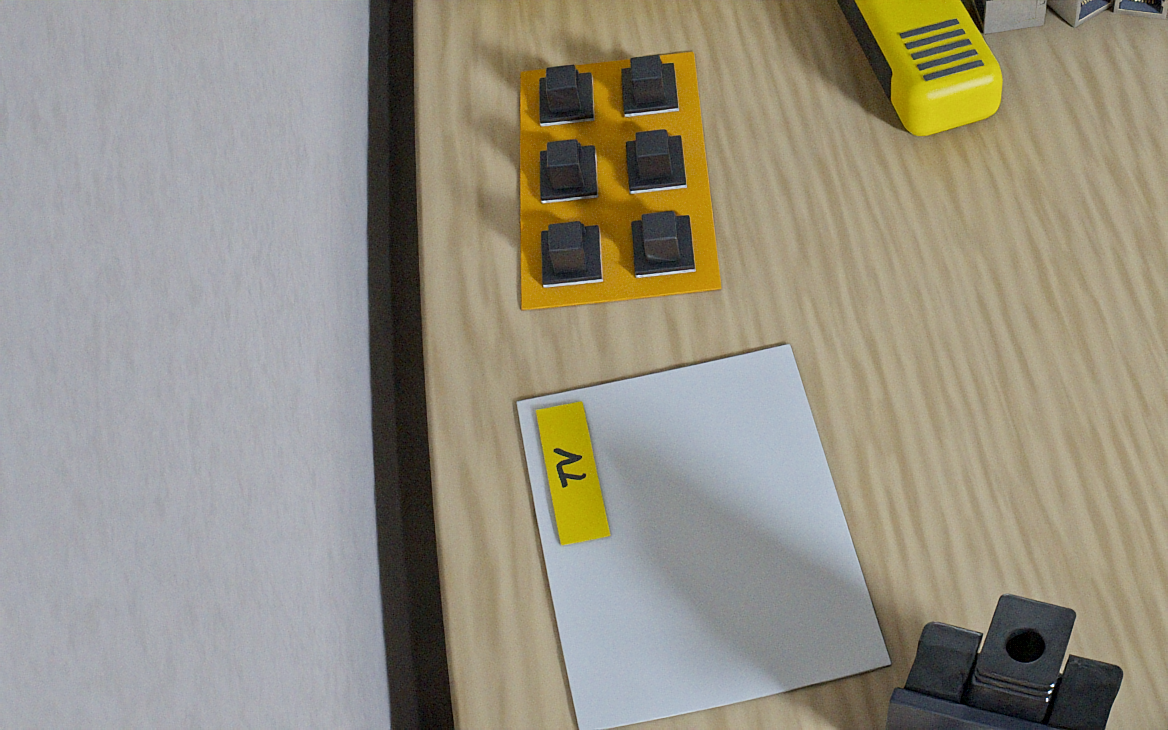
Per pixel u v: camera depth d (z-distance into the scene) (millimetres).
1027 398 387
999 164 450
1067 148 453
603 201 445
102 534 192
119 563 196
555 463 375
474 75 489
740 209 442
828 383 394
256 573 263
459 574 352
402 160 554
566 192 444
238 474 269
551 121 468
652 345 406
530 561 355
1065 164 449
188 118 287
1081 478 367
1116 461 369
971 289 416
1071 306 409
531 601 346
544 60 493
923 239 430
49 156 207
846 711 321
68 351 198
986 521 359
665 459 377
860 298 415
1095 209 435
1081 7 496
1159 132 456
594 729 318
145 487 216
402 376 467
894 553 354
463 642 337
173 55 283
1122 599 339
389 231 498
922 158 454
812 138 462
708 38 498
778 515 363
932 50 454
